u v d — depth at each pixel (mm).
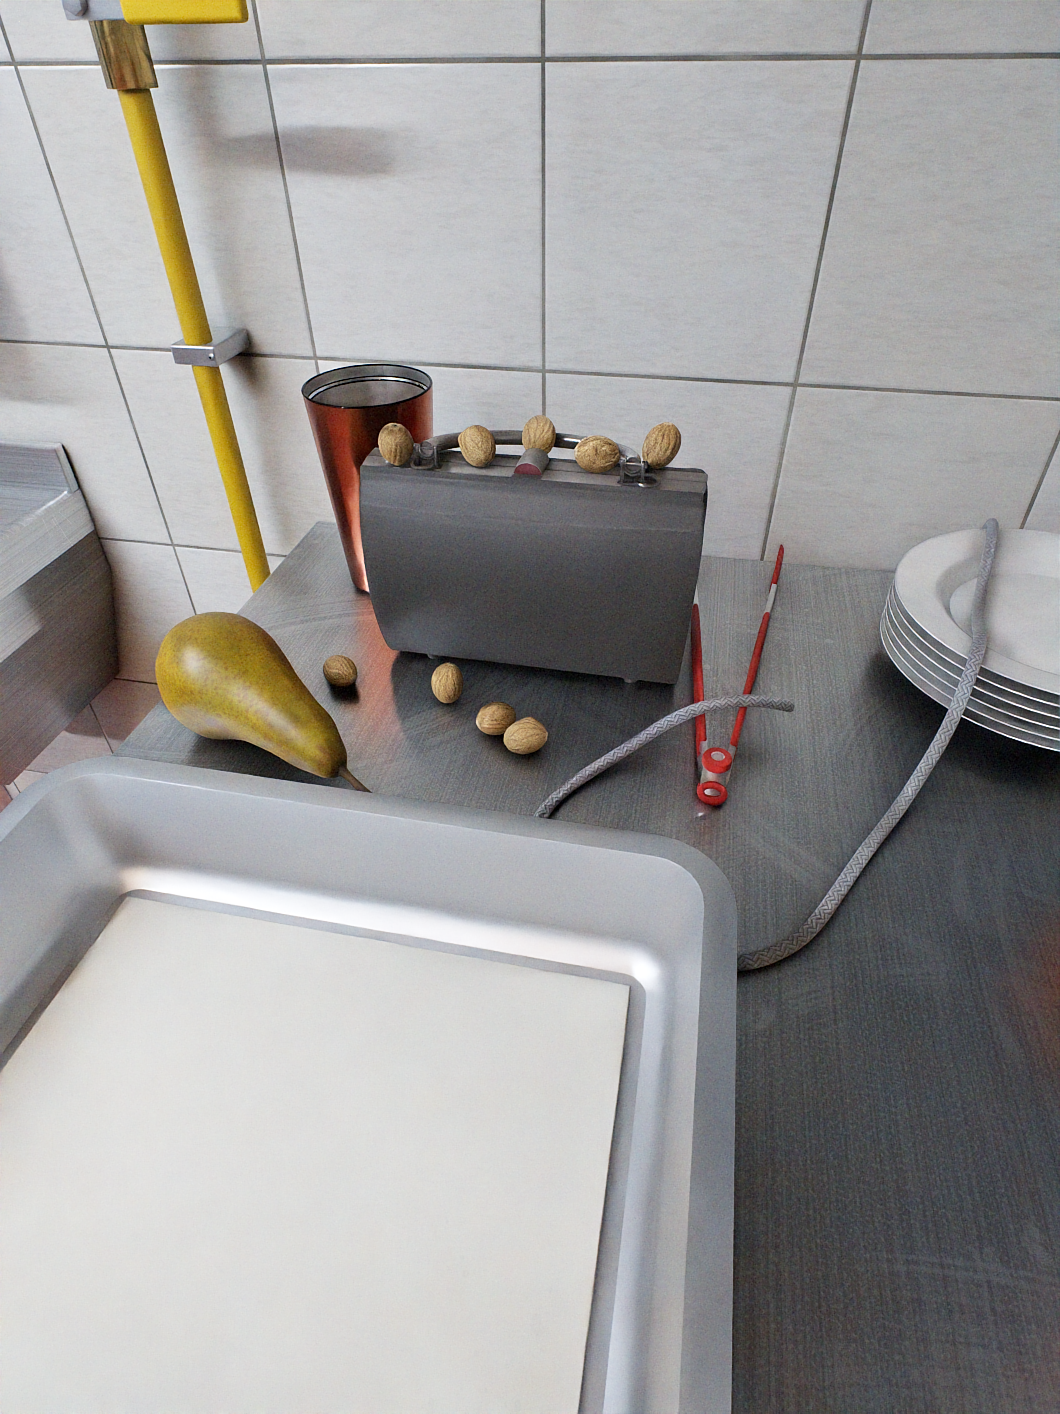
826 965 371
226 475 732
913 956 375
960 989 361
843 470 674
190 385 746
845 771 468
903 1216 293
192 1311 269
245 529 767
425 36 548
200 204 645
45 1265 279
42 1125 315
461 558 481
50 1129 314
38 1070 332
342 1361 258
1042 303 573
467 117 572
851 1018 351
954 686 475
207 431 772
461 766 475
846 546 715
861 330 606
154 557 883
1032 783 459
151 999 356
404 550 489
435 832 357
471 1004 353
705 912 317
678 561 458
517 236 613
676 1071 303
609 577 468
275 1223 288
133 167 638
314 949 375
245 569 868
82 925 388
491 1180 299
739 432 672
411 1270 277
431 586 497
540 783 463
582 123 561
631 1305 270
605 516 456
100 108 616
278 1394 252
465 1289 273
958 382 615
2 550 755
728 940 307
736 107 538
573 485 454
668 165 566
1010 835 430
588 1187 296
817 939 382
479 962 369
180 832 393
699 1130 254
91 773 381
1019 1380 257
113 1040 342
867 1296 274
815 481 685
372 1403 250
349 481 551
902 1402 253
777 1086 329
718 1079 267
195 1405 250
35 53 602
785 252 585
